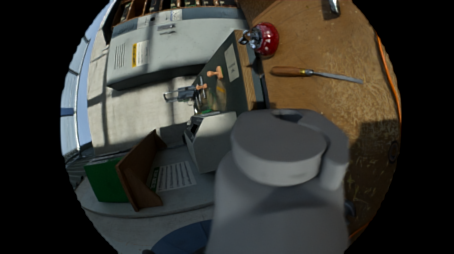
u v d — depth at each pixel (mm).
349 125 187
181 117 2037
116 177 513
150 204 522
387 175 94
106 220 350
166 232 394
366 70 131
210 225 262
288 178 52
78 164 1075
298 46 251
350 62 157
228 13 1667
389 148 97
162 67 1446
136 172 658
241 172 67
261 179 57
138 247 256
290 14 234
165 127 1967
